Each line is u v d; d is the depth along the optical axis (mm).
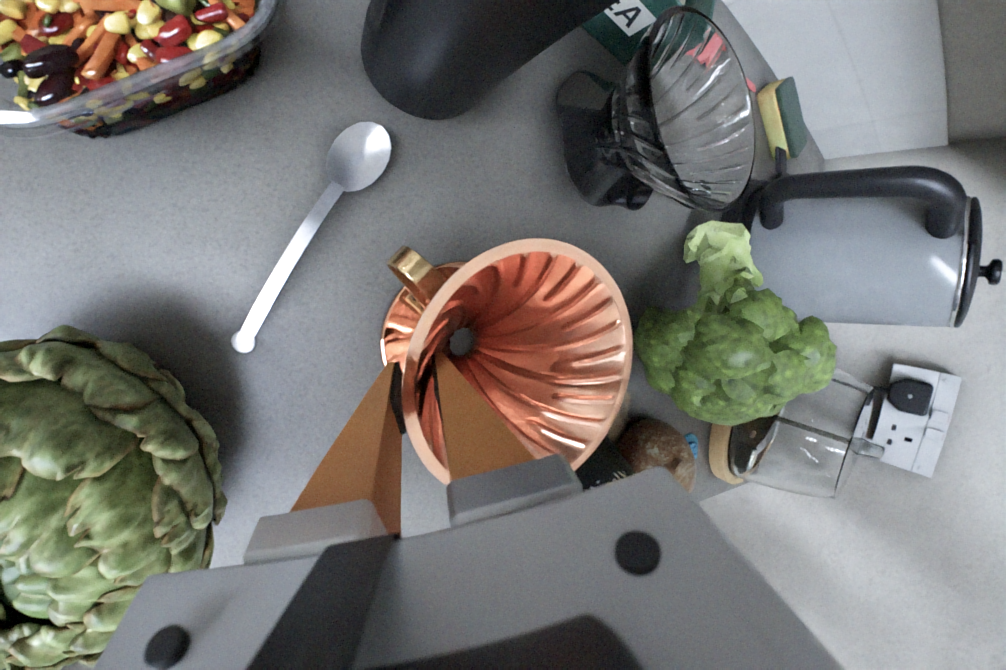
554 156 227
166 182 129
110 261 123
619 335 167
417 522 227
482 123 199
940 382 330
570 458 166
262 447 171
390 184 181
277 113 146
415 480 221
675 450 283
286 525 59
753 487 556
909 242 207
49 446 66
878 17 235
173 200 132
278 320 166
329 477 77
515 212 221
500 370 206
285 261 154
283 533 58
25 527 58
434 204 195
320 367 180
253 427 168
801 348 192
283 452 177
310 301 172
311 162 159
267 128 146
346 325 184
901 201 218
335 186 160
